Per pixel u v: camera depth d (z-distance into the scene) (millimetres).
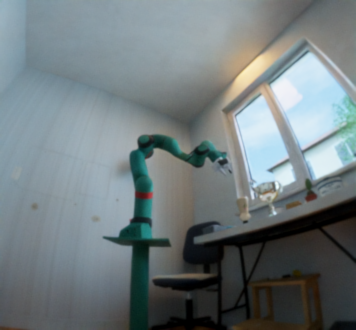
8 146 1277
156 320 1282
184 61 1853
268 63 1569
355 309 564
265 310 983
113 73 1950
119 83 2079
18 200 1172
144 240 853
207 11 1372
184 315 1417
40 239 1151
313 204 596
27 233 1114
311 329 550
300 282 666
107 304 1182
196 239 1160
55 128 1606
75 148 1643
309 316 580
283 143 1355
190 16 1420
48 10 1224
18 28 1207
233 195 1610
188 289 1143
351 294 610
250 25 1456
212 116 2236
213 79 2054
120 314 1188
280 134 1396
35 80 1677
